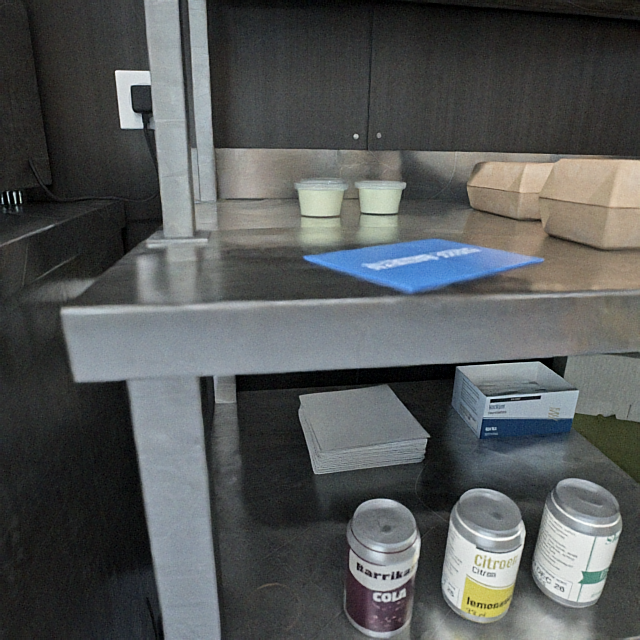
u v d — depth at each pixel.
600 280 0.277
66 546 0.483
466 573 0.414
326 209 0.545
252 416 0.783
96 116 0.716
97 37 0.682
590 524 0.410
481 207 0.626
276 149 0.746
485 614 0.419
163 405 0.261
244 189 0.759
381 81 0.760
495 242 0.398
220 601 0.332
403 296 0.241
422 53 0.755
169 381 0.257
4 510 0.366
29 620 0.395
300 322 0.235
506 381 0.808
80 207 0.630
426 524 0.555
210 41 0.706
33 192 0.738
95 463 0.585
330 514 0.569
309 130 0.769
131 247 0.788
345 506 0.583
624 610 0.445
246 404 0.821
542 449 0.700
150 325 0.225
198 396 0.263
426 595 0.463
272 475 0.638
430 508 0.580
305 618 0.438
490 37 0.762
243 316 0.230
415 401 0.837
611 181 0.353
